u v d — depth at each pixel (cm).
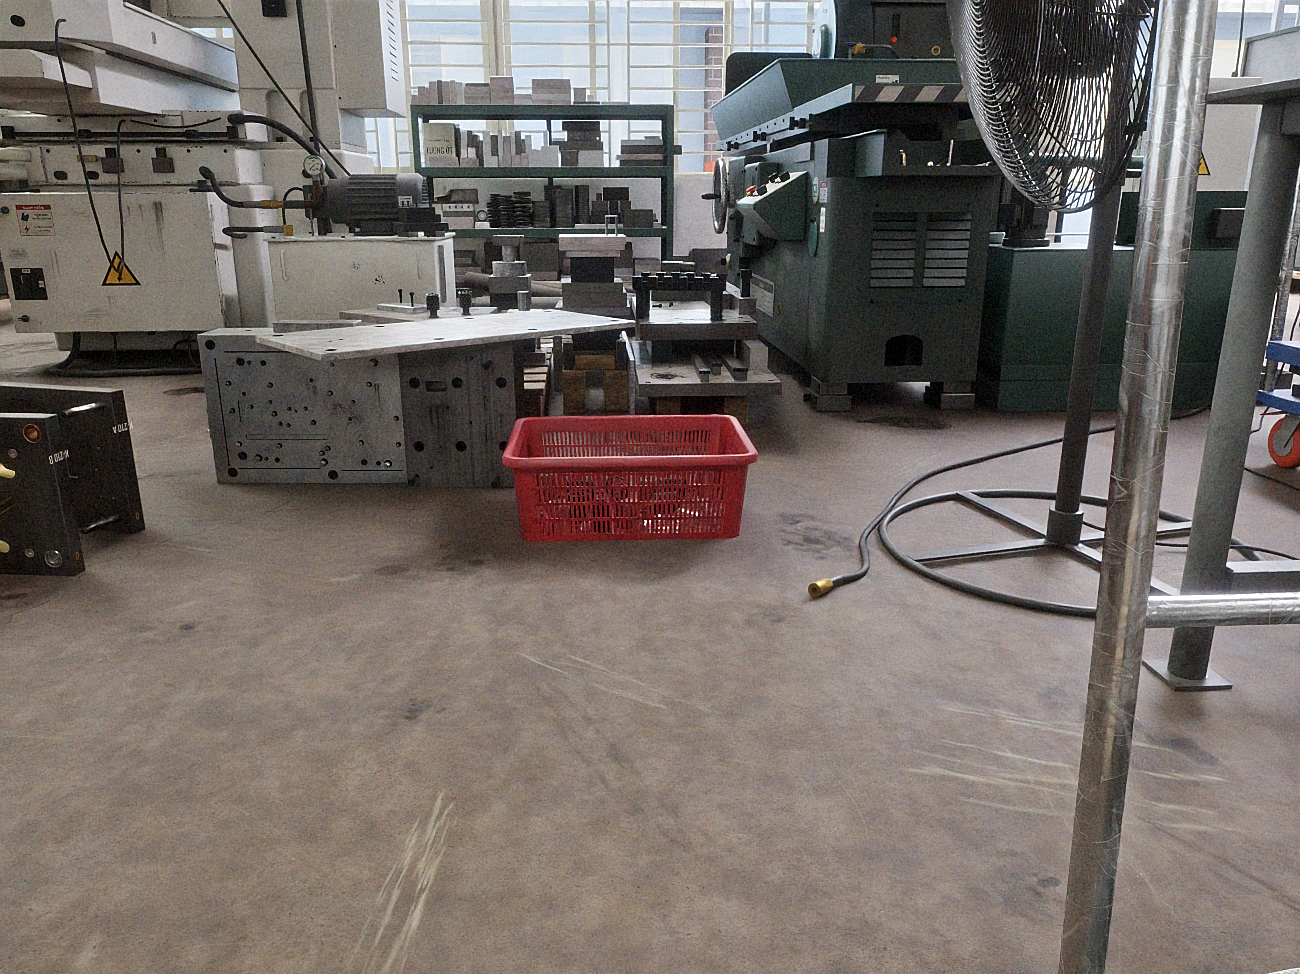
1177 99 45.0
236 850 98.8
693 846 99.2
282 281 351.7
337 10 400.2
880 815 104.1
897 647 143.0
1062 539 180.5
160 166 377.4
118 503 191.1
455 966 83.8
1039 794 107.7
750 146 437.5
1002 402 298.3
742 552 181.5
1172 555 179.3
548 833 101.3
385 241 350.0
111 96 338.4
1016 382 296.7
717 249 698.1
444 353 213.8
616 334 304.3
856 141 284.5
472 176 620.0
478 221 630.3
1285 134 110.5
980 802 106.3
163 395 328.8
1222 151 507.5
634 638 146.1
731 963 84.0
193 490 221.2
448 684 132.5
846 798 107.1
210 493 218.9
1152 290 47.0
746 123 448.2
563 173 622.9
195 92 412.4
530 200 632.7
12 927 88.4
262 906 90.9
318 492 219.4
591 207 687.2
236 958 84.7
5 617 154.1
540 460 179.9
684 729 121.1
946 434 271.5
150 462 244.9
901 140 299.4
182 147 379.0
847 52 420.5
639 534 187.9
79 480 192.3
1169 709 125.4
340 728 121.5
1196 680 131.7
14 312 373.7
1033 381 297.0
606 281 300.9
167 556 180.3
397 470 225.6
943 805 105.8
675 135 681.7
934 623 151.0
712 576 170.0
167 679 134.1
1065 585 165.6
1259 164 114.1
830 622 151.5
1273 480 226.0
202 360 218.3
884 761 114.1
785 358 401.0
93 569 174.1
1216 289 292.3
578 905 91.0
